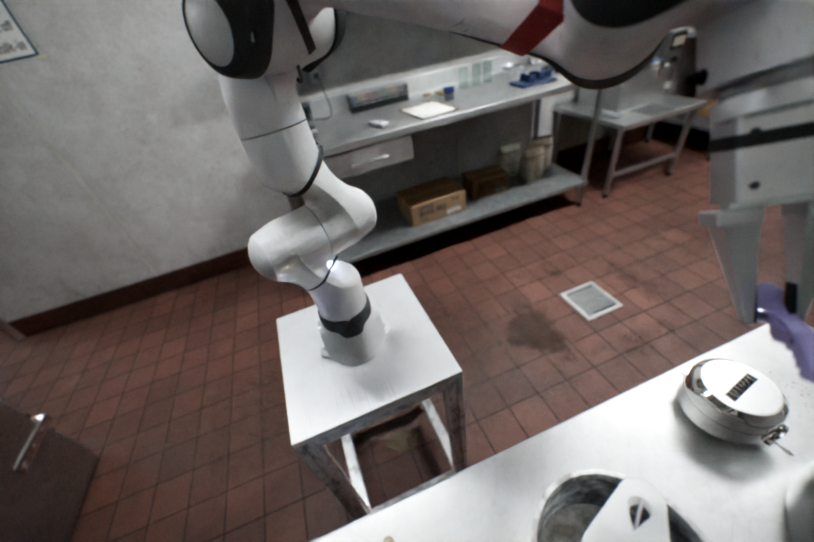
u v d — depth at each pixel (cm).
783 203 25.7
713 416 42.8
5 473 115.8
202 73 184.0
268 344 193.1
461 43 221.2
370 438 142.9
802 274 26.0
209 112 195.3
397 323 87.9
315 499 127.8
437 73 224.7
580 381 148.4
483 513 42.3
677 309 169.9
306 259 58.7
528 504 42.3
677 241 208.6
